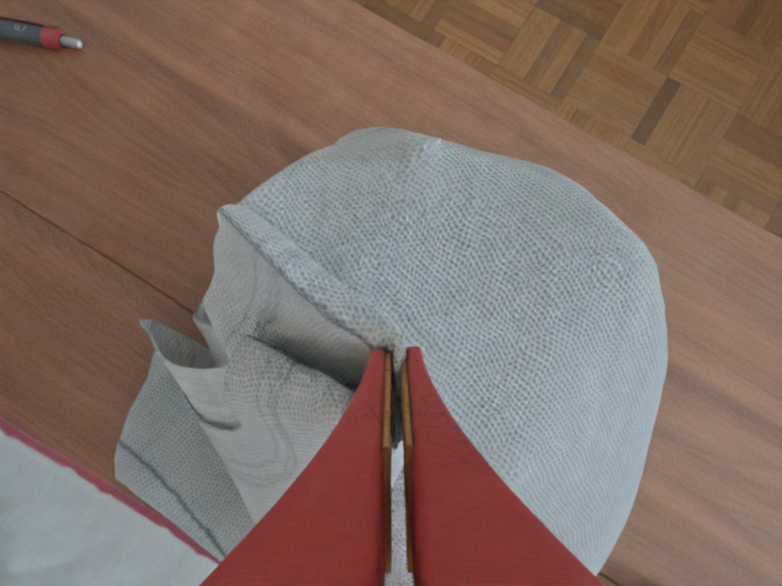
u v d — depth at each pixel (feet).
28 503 0.868
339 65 0.961
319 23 0.973
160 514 0.861
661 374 0.707
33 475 0.874
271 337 0.611
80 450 0.880
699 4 3.635
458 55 3.631
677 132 3.516
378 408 0.364
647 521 0.842
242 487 0.754
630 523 0.842
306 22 0.974
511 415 0.612
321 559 0.226
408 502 0.332
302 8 0.978
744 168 3.471
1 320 0.913
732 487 0.846
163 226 0.928
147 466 0.842
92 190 0.941
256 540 0.238
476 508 0.257
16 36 0.955
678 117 3.530
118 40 0.979
